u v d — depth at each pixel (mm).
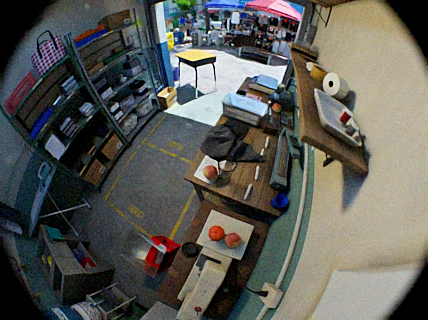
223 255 589
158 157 1808
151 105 2072
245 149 837
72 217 1190
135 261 794
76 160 1070
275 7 2190
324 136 221
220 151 782
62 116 821
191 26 4742
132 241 870
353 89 265
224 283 549
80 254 757
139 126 1937
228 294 509
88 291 457
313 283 188
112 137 1498
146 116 2054
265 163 802
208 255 585
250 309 334
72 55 436
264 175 762
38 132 409
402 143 77
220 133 866
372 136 181
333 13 239
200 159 803
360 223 158
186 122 2151
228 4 2862
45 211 663
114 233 1231
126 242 830
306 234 357
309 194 458
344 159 202
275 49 4073
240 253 593
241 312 364
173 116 2225
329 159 380
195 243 669
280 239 521
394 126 100
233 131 913
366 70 172
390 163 112
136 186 1579
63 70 549
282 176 701
